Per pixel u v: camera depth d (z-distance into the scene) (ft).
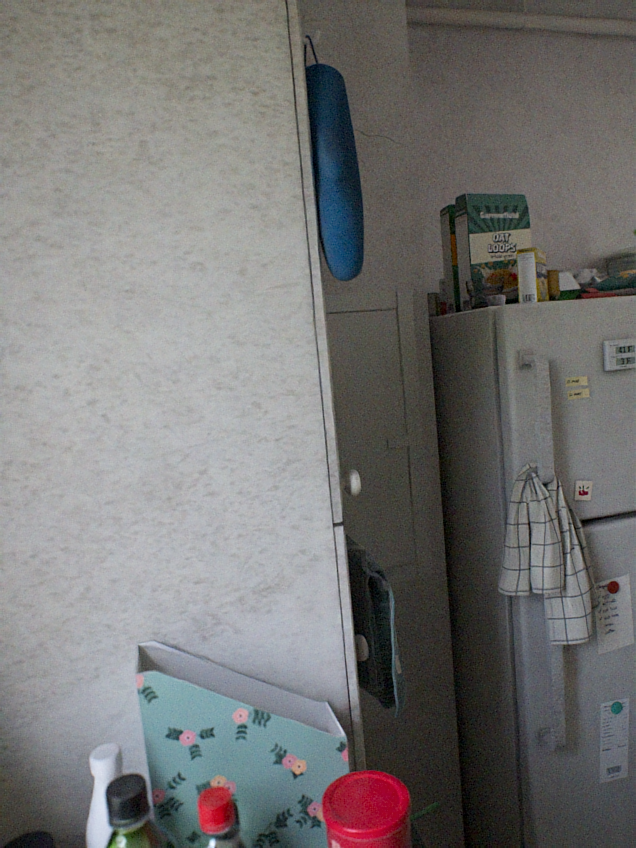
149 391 2.584
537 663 4.608
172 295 2.578
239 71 2.576
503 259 5.206
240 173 2.610
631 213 7.340
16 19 2.346
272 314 2.693
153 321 2.566
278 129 2.637
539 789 4.706
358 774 2.589
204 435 2.658
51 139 2.412
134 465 2.592
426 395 5.300
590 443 4.576
